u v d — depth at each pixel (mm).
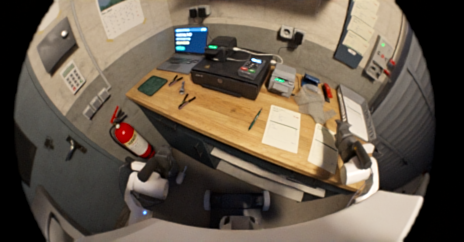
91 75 453
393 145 479
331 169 400
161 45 857
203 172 1370
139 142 844
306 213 1016
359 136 457
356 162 236
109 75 577
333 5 289
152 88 726
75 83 352
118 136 686
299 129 515
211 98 640
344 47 412
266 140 497
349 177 228
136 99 690
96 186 631
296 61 696
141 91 708
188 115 588
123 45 570
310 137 490
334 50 491
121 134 690
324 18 385
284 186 1128
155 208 1133
